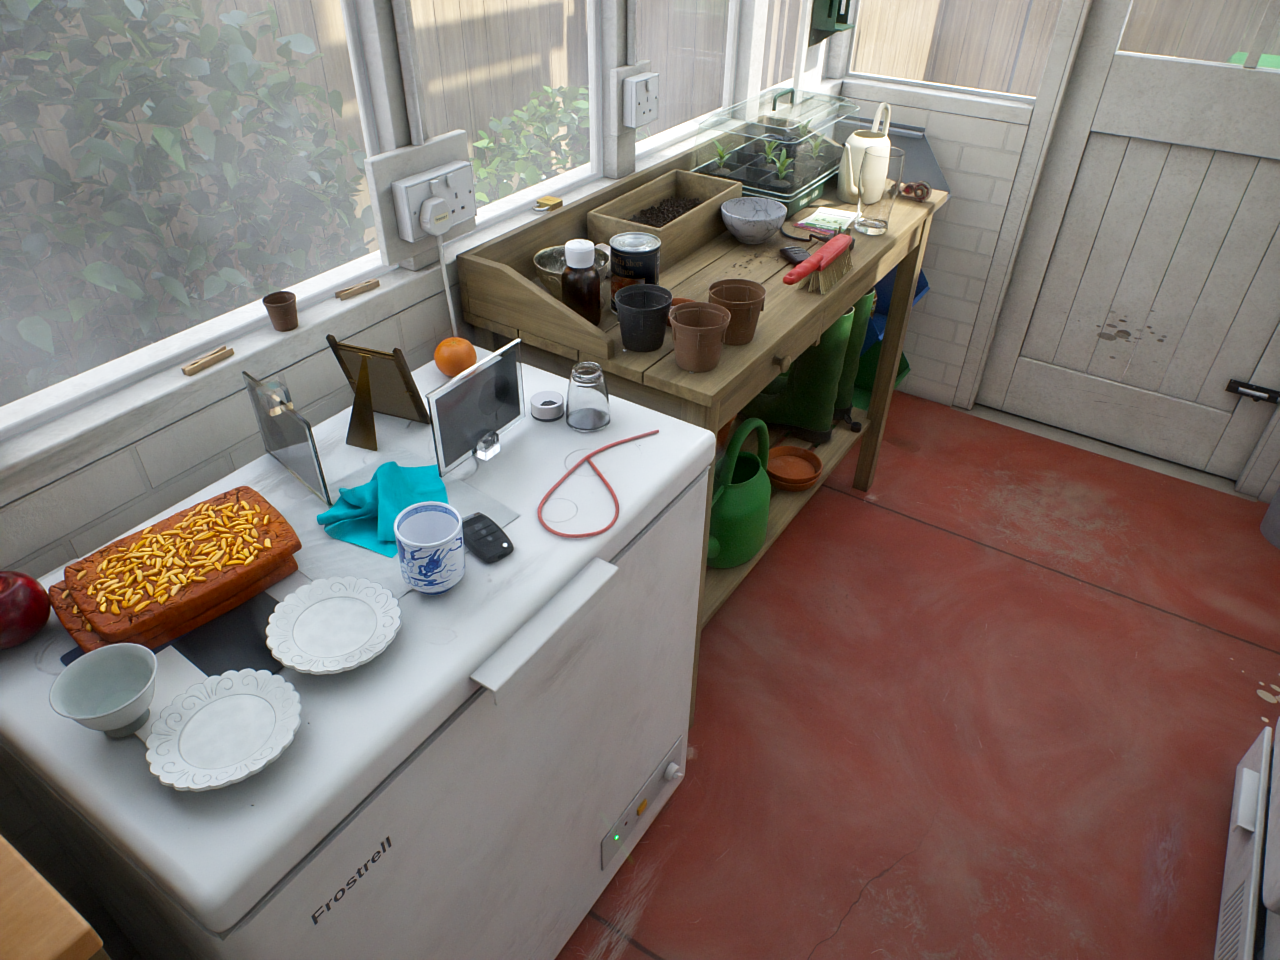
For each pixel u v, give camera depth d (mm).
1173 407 2538
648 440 1185
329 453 1150
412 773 852
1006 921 1511
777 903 1531
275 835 715
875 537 2338
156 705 812
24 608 848
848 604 2132
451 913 1033
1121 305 2488
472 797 976
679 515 1202
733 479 1963
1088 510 2445
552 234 1586
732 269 1633
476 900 1080
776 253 1699
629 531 1072
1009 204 2467
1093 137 2317
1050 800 1703
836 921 1507
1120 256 2426
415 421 1216
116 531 1096
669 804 1685
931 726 1842
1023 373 2737
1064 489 2523
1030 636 2054
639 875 1569
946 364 2815
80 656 858
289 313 1210
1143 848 1624
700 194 1840
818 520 2393
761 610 2111
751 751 1785
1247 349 2367
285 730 768
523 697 996
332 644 857
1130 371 2566
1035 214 2482
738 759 1769
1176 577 2226
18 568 1008
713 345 1288
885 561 2261
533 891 1230
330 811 754
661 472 1126
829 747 1795
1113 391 2611
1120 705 1893
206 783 723
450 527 941
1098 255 2456
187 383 1110
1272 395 2363
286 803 736
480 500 1071
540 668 1007
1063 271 2529
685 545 1261
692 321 1342
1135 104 2219
